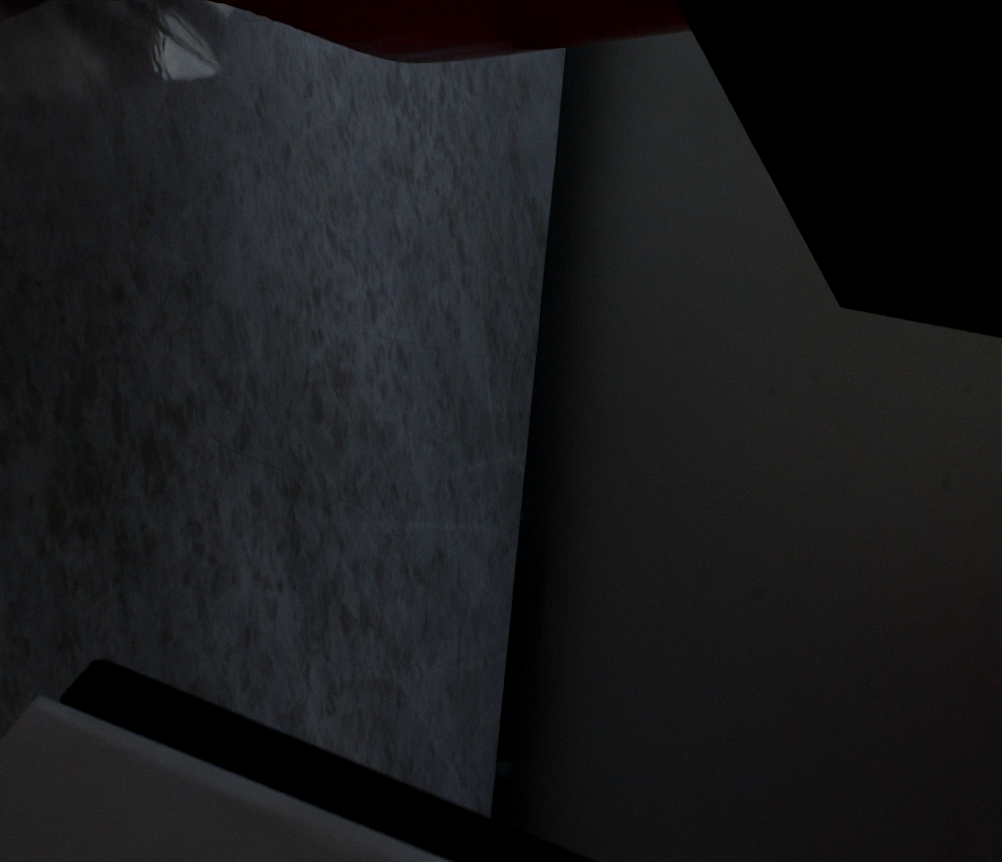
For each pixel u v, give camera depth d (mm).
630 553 401
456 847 64
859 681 378
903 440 398
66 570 254
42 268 255
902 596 384
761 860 368
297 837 65
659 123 445
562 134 450
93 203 266
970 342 404
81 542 257
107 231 269
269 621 300
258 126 310
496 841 64
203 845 67
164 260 282
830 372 408
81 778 71
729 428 408
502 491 388
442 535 361
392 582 340
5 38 252
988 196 85
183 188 288
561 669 394
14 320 248
